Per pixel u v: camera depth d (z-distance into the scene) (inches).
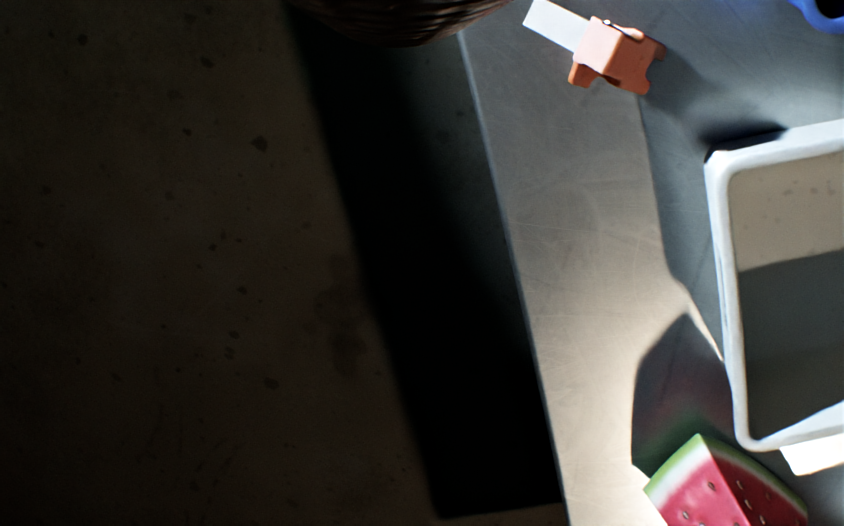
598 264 17.17
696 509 17.17
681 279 17.07
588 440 18.94
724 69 15.20
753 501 16.82
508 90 15.94
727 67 15.17
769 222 16.16
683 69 15.31
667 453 18.86
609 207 16.64
